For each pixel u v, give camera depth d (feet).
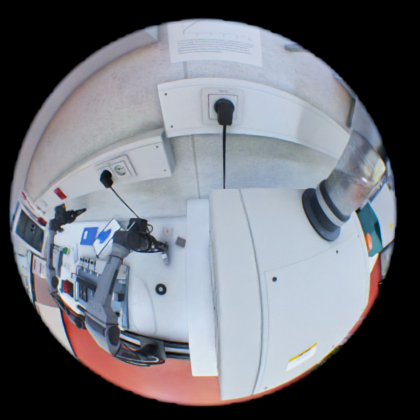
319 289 0.293
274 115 0.565
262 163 1.236
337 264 0.325
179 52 0.252
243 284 0.381
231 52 0.249
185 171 1.333
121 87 0.418
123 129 0.783
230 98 0.486
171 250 1.850
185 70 0.424
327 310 0.204
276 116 0.568
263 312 0.309
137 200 1.718
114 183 1.065
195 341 0.756
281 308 0.300
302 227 0.484
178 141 1.004
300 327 0.215
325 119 0.411
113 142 0.867
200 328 0.855
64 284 1.035
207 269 1.228
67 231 2.084
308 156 1.040
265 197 0.597
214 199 0.600
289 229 0.487
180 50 0.234
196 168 1.304
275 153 1.097
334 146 0.593
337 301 0.202
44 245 2.148
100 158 0.768
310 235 0.454
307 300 0.285
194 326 0.870
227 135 0.966
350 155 0.175
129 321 1.137
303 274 0.358
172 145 1.035
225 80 0.401
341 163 0.253
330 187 0.358
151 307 1.333
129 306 1.299
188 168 1.299
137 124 0.781
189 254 1.331
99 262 1.373
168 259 1.770
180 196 1.711
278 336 0.224
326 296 0.255
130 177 0.993
